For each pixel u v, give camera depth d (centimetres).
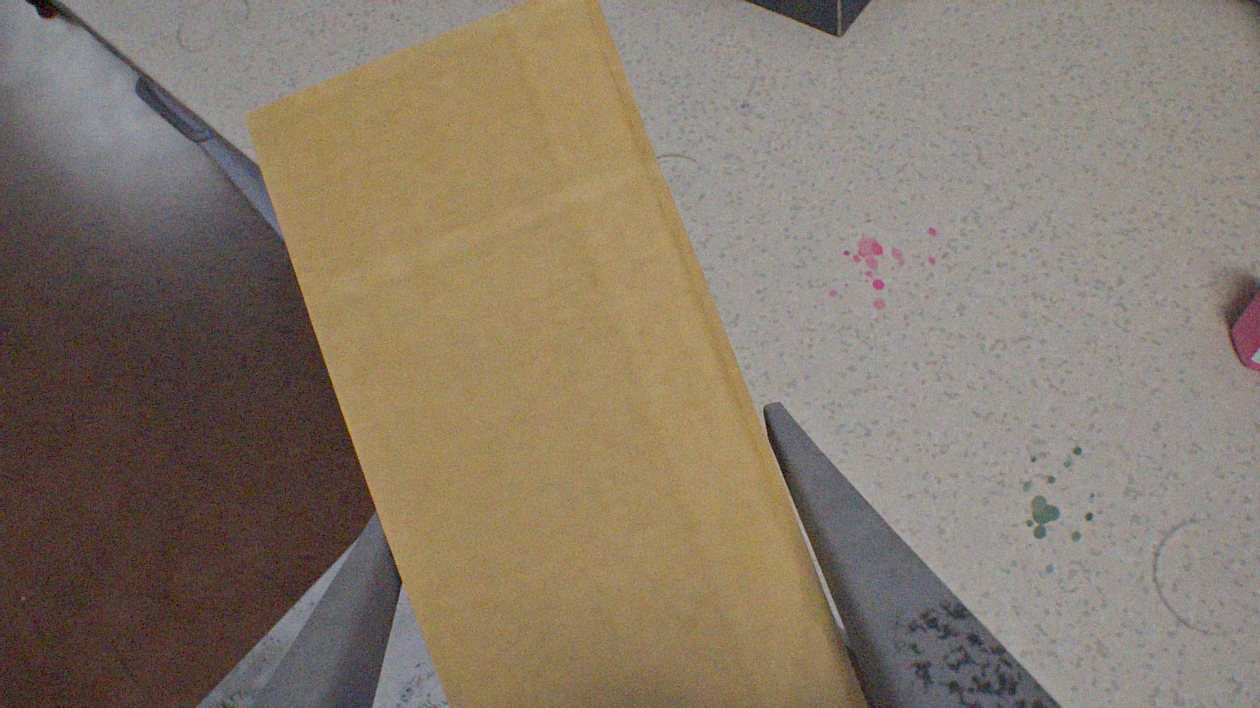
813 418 39.8
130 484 126.7
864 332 41.2
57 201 155.6
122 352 137.6
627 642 16.9
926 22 48.7
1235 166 41.7
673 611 17.0
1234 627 33.0
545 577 17.1
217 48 57.8
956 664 11.0
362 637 14.9
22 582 122.5
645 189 17.6
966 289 41.2
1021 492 36.8
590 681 16.9
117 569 121.0
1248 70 44.0
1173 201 41.4
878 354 40.6
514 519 17.2
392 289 17.6
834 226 43.9
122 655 115.2
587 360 17.4
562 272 17.5
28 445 132.9
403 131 17.8
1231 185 41.3
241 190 109.3
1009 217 42.5
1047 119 44.6
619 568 17.1
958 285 41.4
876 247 42.8
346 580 16.0
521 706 16.9
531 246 17.6
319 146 17.9
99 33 61.2
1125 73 45.1
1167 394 37.5
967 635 11.4
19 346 142.1
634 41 51.5
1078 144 43.7
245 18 58.6
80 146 161.0
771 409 19.0
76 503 126.8
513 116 17.7
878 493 37.8
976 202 43.2
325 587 59.4
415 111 17.8
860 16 49.6
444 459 17.3
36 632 118.7
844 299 42.1
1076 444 37.3
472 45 17.9
